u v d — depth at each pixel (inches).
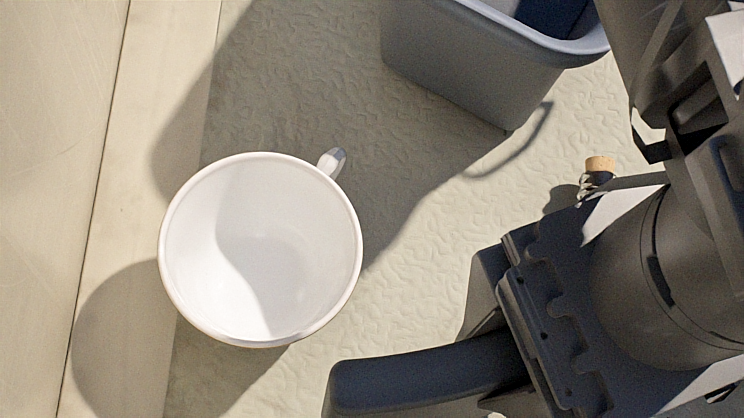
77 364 20.97
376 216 22.39
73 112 19.64
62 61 18.48
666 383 14.39
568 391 14.50
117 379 20.93
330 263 20.94
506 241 15.04
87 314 21.31
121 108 22.84
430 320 21.73
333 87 23.31
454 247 22.29
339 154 20.33
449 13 18.58
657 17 11.61
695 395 14.41
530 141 23.23
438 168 22.86
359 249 19.27
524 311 14.60
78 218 20.91
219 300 21.12
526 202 22.74
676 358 13.72
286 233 21.58
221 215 20.93
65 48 18.60
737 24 10.50
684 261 11.88
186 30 23.57
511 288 14.67
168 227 19.27
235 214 21.17
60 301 20.10
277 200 20.97
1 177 15.65
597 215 14.93
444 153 22.98
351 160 22.77
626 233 13.55
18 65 15.94
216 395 20.91
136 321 21.33
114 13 22.34
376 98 23.30
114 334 21.22
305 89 23.25
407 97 23.36
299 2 23.95
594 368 14.30
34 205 17.61
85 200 21.37
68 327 20.99
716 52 10.44
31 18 16.37
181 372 21.01
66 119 19.17
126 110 22.83
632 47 11.94
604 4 12.31
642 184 13.71
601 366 14.32
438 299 21.89
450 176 22.82
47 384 19.73
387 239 22.24
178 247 19.81
